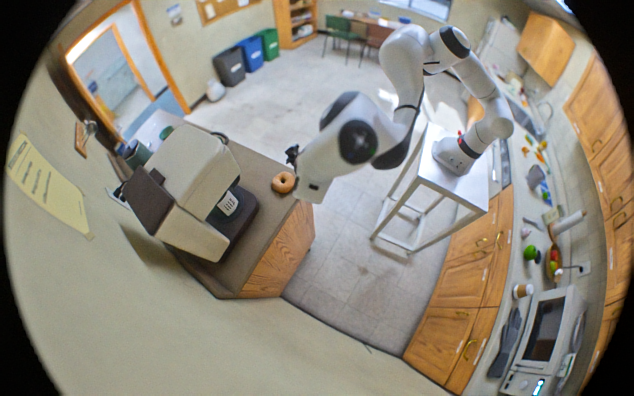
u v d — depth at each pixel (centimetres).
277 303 104.9
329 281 147.6
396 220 166.5
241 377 21.9
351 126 26.8
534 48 65.0
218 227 64.5
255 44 228.2
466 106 241.4
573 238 48.4
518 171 80.8
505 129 40.9
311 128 209.0
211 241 51.7
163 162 38.9
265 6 209.6
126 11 80.6
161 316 22.2
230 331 36.0
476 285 84.6
